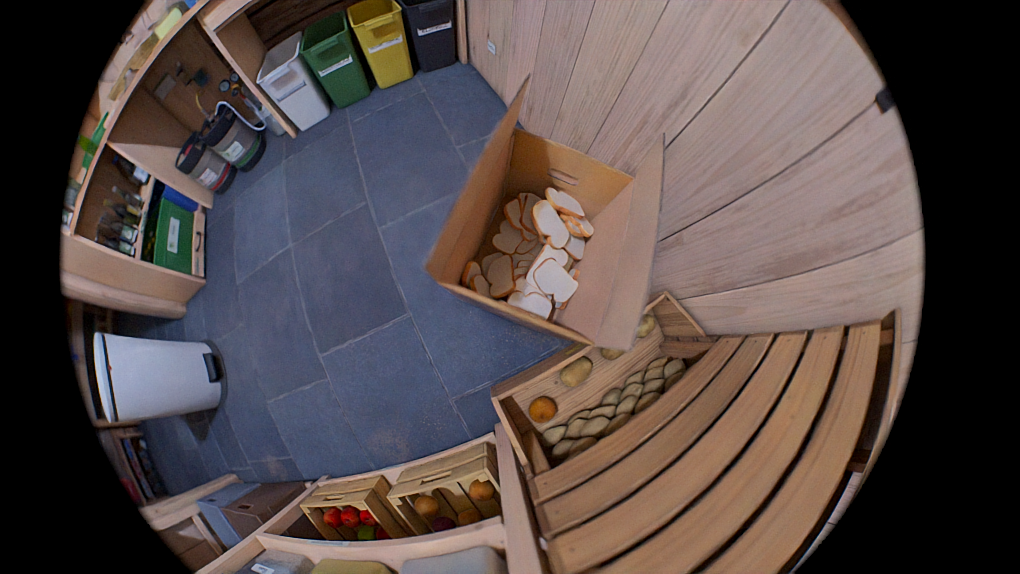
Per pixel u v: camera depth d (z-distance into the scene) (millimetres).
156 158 385
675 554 80
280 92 686
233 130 679
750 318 334
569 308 678
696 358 469
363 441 659
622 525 160
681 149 376
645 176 439
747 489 91
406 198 871
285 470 581
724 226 350
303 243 820
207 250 794
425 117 969
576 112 621
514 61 741
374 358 735
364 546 220
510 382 570
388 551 220
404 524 455
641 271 335
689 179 391
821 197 135
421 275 806
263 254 803
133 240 294
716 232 375
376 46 771
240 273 778
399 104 991
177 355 434
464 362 745
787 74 107
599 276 548
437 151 924
